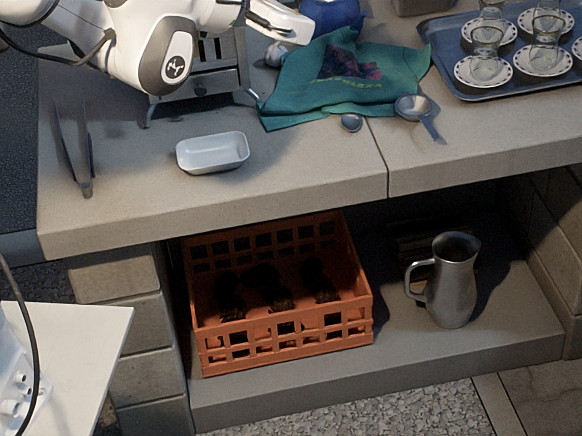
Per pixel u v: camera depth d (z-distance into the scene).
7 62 3.271
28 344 1.412
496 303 2.170
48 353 1.396
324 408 2.098
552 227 2.064
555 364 2.153
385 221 2.370
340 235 2.230
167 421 1.998
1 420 1.267
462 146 1.632
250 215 1.601
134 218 1.551
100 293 1.698
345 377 2.039
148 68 1.165
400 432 2.039
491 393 2.100
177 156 1.617
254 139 1.686
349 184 1.600
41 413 1.315
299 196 1.594
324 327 2.020
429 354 2.069
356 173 1.596
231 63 1.693
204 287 2.243
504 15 1.930
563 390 2.099
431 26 1.912
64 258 1.626
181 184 1.602
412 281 2.238
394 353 2.077
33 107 3.059
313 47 1.838
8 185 2.764
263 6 1.246
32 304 1.473
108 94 1.821
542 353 2.128
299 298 2.197
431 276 2.053
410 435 2.032
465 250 2.052
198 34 1.554
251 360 2.042
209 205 1.566
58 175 1.641
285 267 2.277
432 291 2.060
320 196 1.605
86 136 1.684
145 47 1.159
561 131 1.646
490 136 1.648
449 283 2.017
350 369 2.051
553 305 2.143
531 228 2.193
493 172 1.652
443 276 2.014
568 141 1.639
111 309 1.454
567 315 2.071
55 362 1.382
